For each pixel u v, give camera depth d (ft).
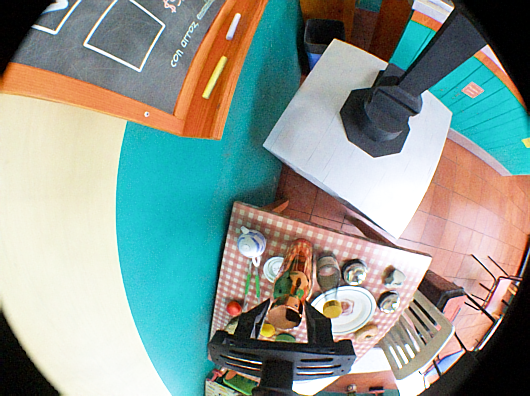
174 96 0.696
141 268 0.773
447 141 2.290
